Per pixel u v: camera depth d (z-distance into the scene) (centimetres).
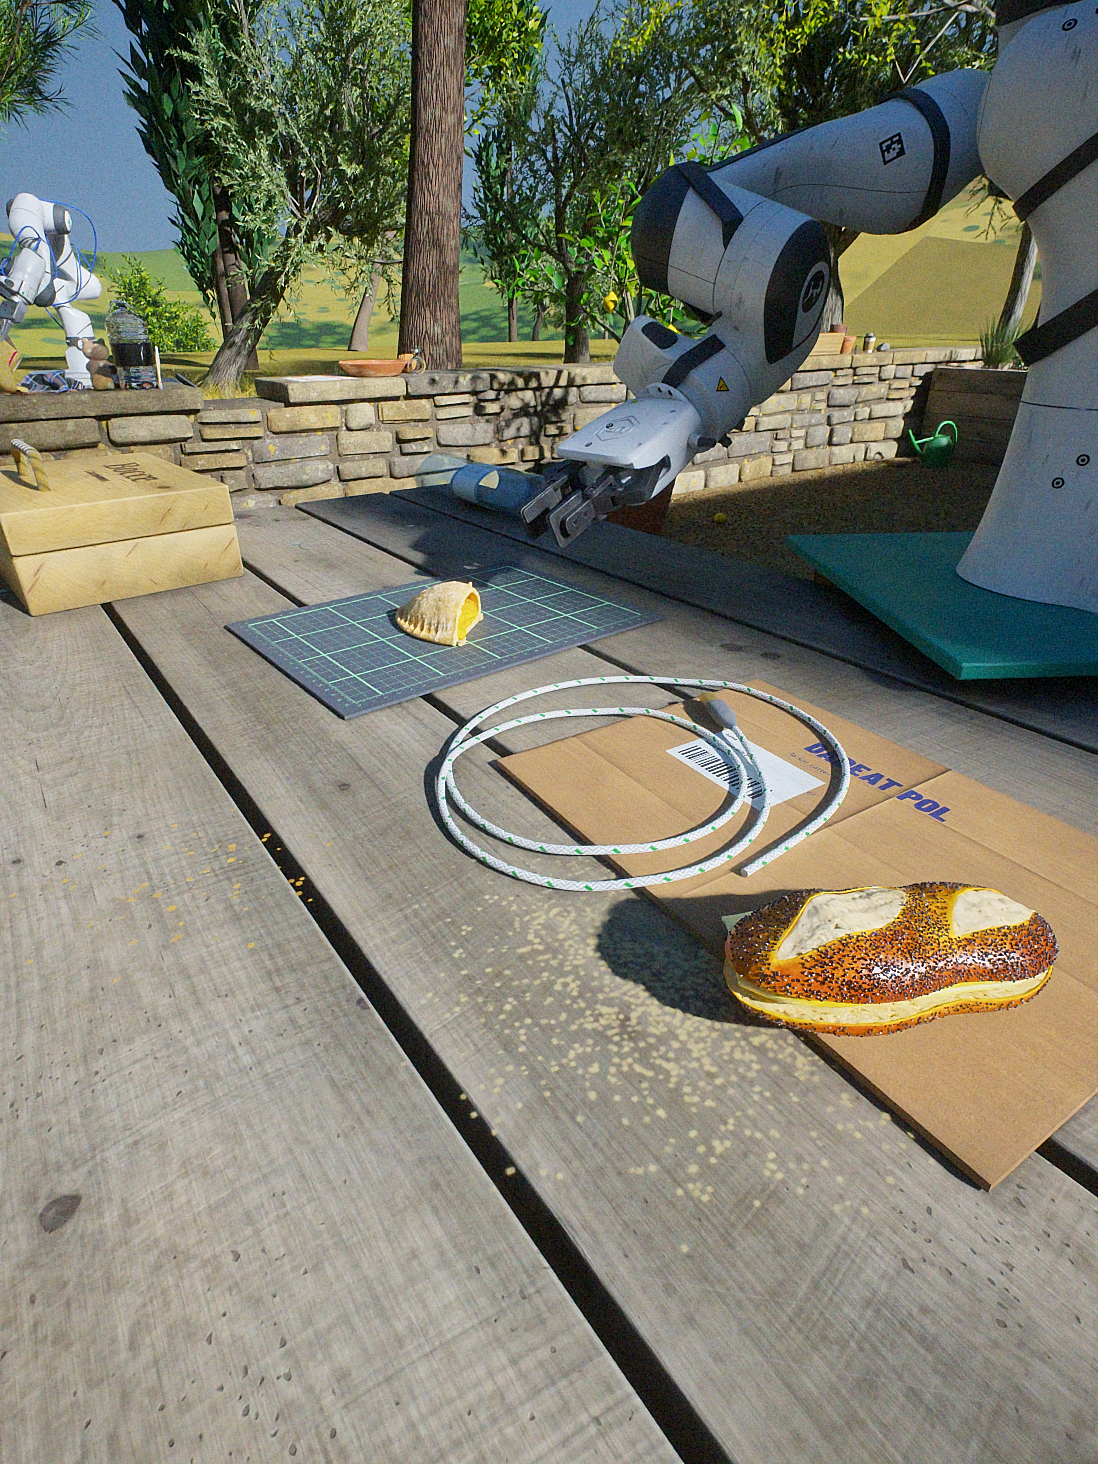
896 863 36.7
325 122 893.3
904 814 40.3
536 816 41.2
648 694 54.3
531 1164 24.3
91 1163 24.4
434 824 40.6
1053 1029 28.2
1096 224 52.8
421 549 87.8
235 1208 23.2
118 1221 22.9
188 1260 21.9
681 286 70.2
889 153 72.0
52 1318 20.7
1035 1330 20.3
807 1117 25.7
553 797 41.8
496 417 389.4
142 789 43.6
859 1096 26.4
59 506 67.0
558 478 69.5
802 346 74.7
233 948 32.7
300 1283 21.4
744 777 42.7
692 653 60.8
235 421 318.8
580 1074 27.2
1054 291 57.1
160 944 32.9
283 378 350.3
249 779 44.5
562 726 50.1
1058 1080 26.3
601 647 61.9
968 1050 27.4
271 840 41.6
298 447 338.3
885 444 582.3
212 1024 29.2
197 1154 24.7
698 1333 20.3
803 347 74.9
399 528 96.5
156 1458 18.1
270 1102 26.3
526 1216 24.9
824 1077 27.1
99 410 288.2
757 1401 19.0
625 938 33.0
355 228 868.3
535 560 83.8
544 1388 19.3
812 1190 23.6
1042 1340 20.1
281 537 92.8
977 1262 21.8
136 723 50.7
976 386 552.9
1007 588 63.3
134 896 35.6
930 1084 26.2
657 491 67.7
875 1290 21.2
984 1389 19.2
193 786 43.9
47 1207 23.2
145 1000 30.2
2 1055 28.0
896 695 54.0
